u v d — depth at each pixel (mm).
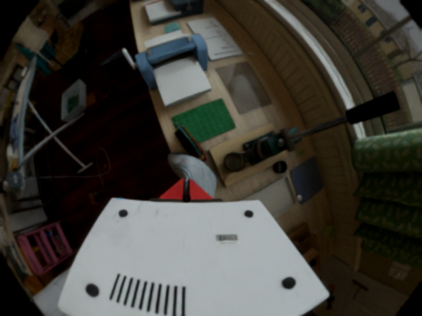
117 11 1205
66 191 983
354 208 376
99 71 1134
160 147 1183
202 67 465
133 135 1157
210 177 313
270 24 393
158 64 409
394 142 141
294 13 298
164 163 1178
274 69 535
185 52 425
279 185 490
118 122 1143
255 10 395
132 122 1163
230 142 461
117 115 1145
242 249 57
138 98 1185
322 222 513
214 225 72
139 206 76
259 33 494
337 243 514
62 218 927
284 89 531
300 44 343
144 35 473
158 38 417
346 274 417
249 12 443
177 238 60
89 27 1112
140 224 63
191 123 467
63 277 129
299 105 532
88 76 1107
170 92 407
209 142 474
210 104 480
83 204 1016
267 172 492
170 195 115
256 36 524
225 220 77
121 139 1138
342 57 279
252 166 464
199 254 53
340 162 424
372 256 254
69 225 942
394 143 141
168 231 63
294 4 284
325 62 293
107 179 1090
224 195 467
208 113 476
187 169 187
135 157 1147
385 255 144
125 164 1128
